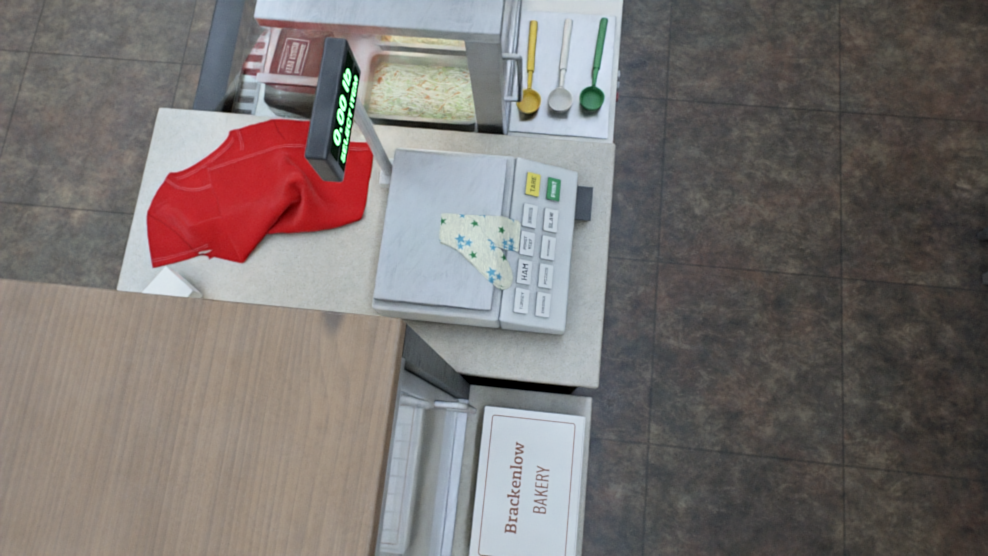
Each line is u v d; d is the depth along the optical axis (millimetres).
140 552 631
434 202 1367
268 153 1552
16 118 2625
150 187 1553
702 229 2392
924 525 2139
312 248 1500
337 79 1035
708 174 2437
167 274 1449
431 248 1345
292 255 1499
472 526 1390
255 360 667
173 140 1577
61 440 659
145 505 641
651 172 2450
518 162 1400
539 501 1394
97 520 640
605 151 1519
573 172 1441
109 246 2486
